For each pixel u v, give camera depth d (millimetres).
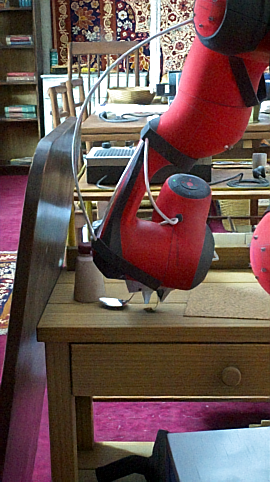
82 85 3519
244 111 1054
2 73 6283
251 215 3728
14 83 6022
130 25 6148
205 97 1035
